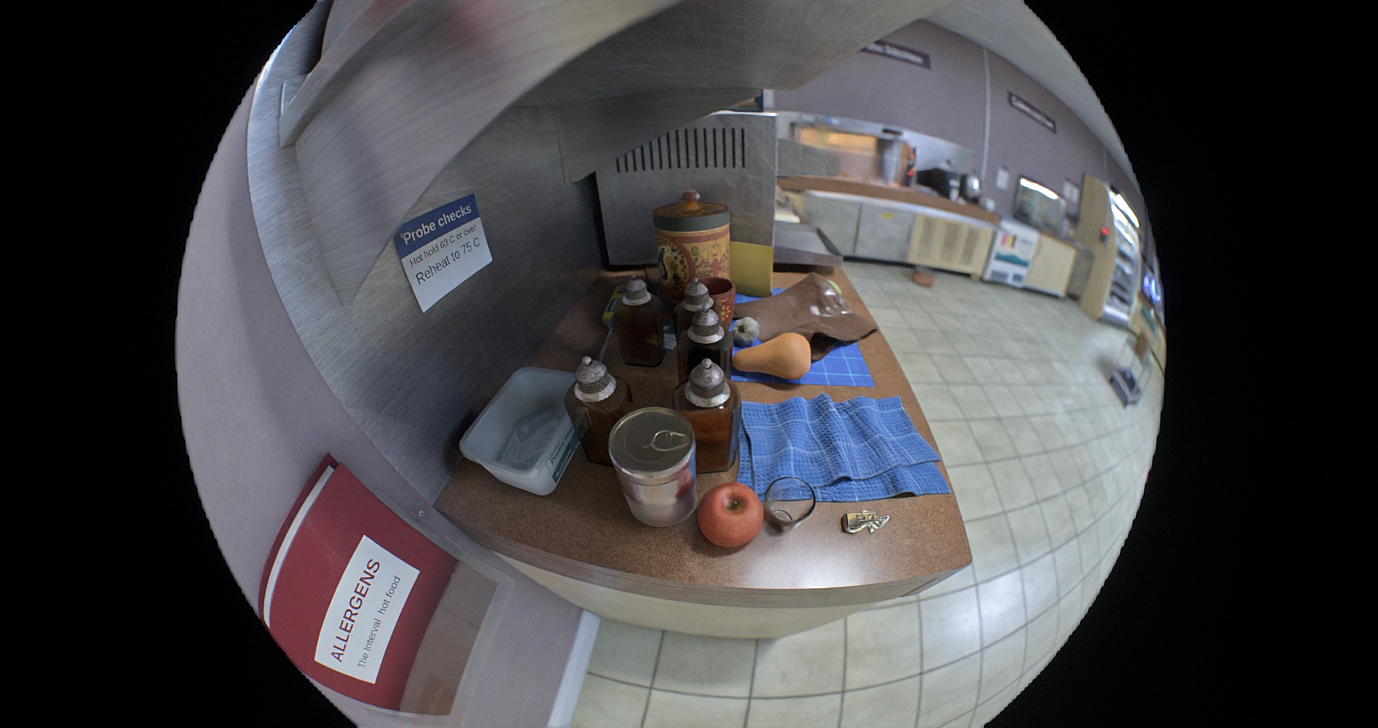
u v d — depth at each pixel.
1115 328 1.608
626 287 0.453
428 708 0.132
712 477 0.349
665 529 0.301
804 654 0.655
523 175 0.470
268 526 0.089
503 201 0.433
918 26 1.571
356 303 0.220
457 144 0.114
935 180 2.428
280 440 0.130
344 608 0.116
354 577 0.144
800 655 0.655
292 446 0.143
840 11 0.114
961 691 0.293
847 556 0.250
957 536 0.228
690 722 0.508
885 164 2.706
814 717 0.455
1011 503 0.834
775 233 0.919
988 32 0.957
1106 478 0.535
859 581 0.226
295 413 0.151
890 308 2.254
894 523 0.266
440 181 0.304
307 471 0.154
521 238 0.494
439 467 0.333
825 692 0.524
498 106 0.103
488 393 0.440
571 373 0.516
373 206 0.139
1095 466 0.664
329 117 0.097
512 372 0.500
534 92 0.342
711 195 0.680
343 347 0.208
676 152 0.633
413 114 0.104
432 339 0.330
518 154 0.444
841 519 0.285
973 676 0.319
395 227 0.146
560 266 0.634
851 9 0.106
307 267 0.159
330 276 0.185
